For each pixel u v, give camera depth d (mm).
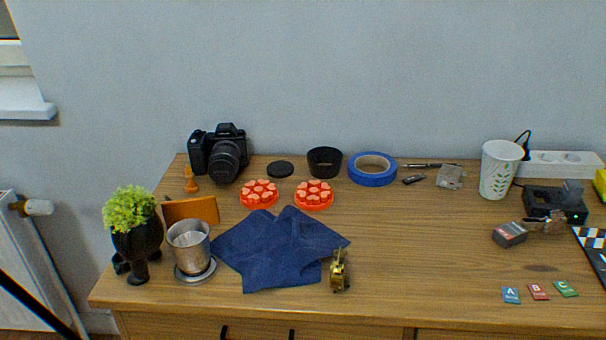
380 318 719
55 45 1040
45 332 1672
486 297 739
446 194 971
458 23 926
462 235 863
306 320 741
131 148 1182
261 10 949
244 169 1080
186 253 745
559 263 796
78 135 1175
